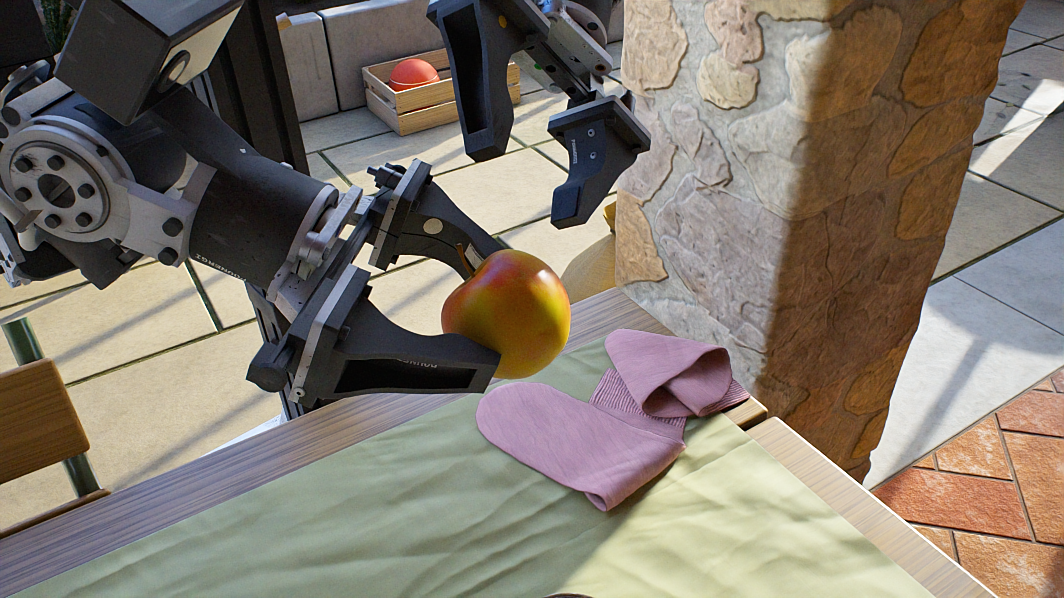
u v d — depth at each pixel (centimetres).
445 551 55.1
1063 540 142.6
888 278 114.5
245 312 204.1
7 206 33.8
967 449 160.3
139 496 60.1
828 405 124.1
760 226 99.2
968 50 96.3
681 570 53.4
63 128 32.2
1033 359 180.7
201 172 33.9
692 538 55.4
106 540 56.9
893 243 111.4
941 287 203.3
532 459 61.3
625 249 127.5
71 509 62.5
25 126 32.5
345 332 30.7
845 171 94.5
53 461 61.8
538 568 53.8
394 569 54.1
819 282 105.0
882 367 129.1
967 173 250.3
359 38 291.1
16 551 56.4
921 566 53.2
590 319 75.4
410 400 67.4
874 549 54.3
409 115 281.5
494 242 41.1
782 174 92.4
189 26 30.1
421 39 304.2
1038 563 139.0
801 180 91.0
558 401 66.2
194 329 199.2
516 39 39.0
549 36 43.4
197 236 34.3
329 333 30.2
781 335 106.5
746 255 103.7
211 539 56.6
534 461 61.1
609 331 73.9
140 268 221.9
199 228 34.0
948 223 115.5
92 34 29.1
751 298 105.6
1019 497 150.7
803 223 95.6
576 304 77.3
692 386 65.7
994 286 202.9
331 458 62.3
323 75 290.9
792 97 87.7
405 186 39.4
